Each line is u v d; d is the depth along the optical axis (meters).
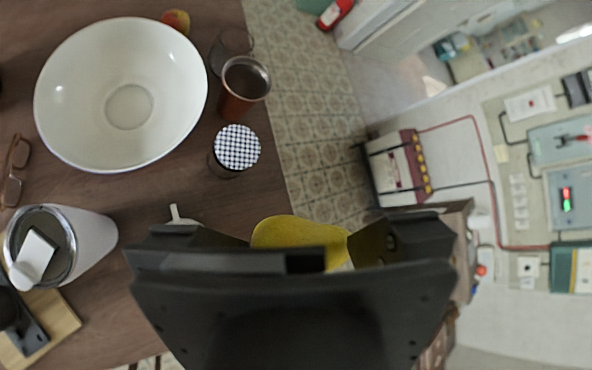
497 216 1.055
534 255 0.845
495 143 1.006
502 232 1.047
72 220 0.148
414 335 0.060
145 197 0.331
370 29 1.650
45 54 0.232
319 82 1.655
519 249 0.943
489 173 1.082
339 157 1.627
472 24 3.009
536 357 0.769
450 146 1.274
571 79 0.537
